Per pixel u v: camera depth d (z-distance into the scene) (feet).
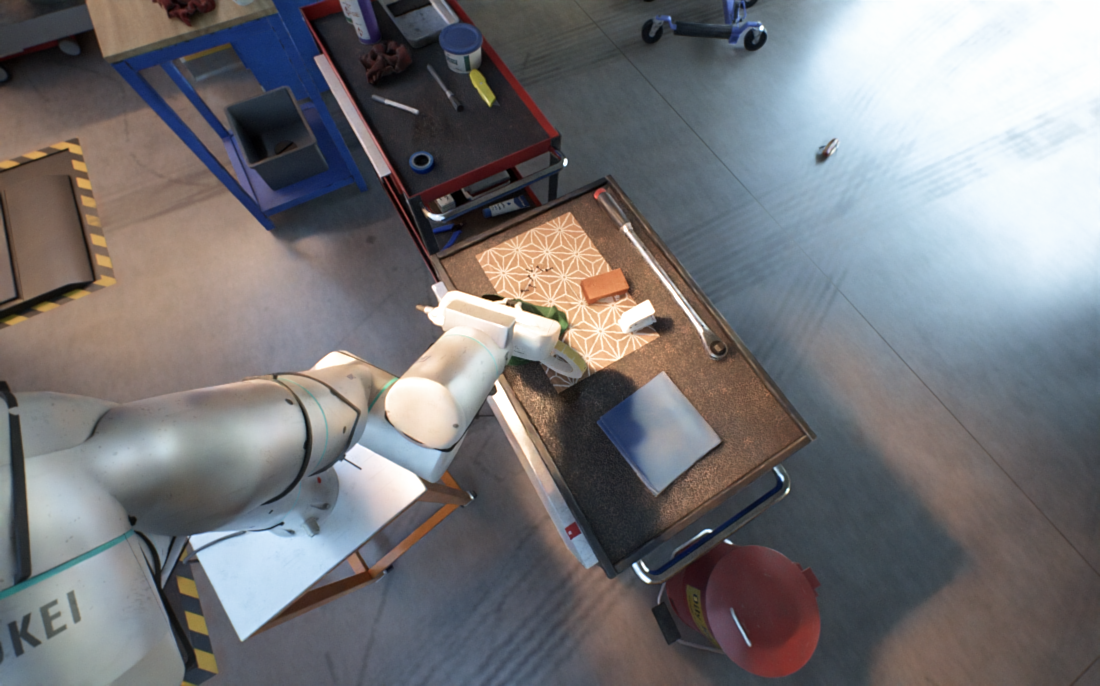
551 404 2.791
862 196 7.305
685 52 8.490
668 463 2.651
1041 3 9.380
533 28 8.623
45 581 0.637
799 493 5.521
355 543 2.776
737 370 2.912
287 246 6.637
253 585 2.675
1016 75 8.515
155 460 0.854
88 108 7.537
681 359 2.929
